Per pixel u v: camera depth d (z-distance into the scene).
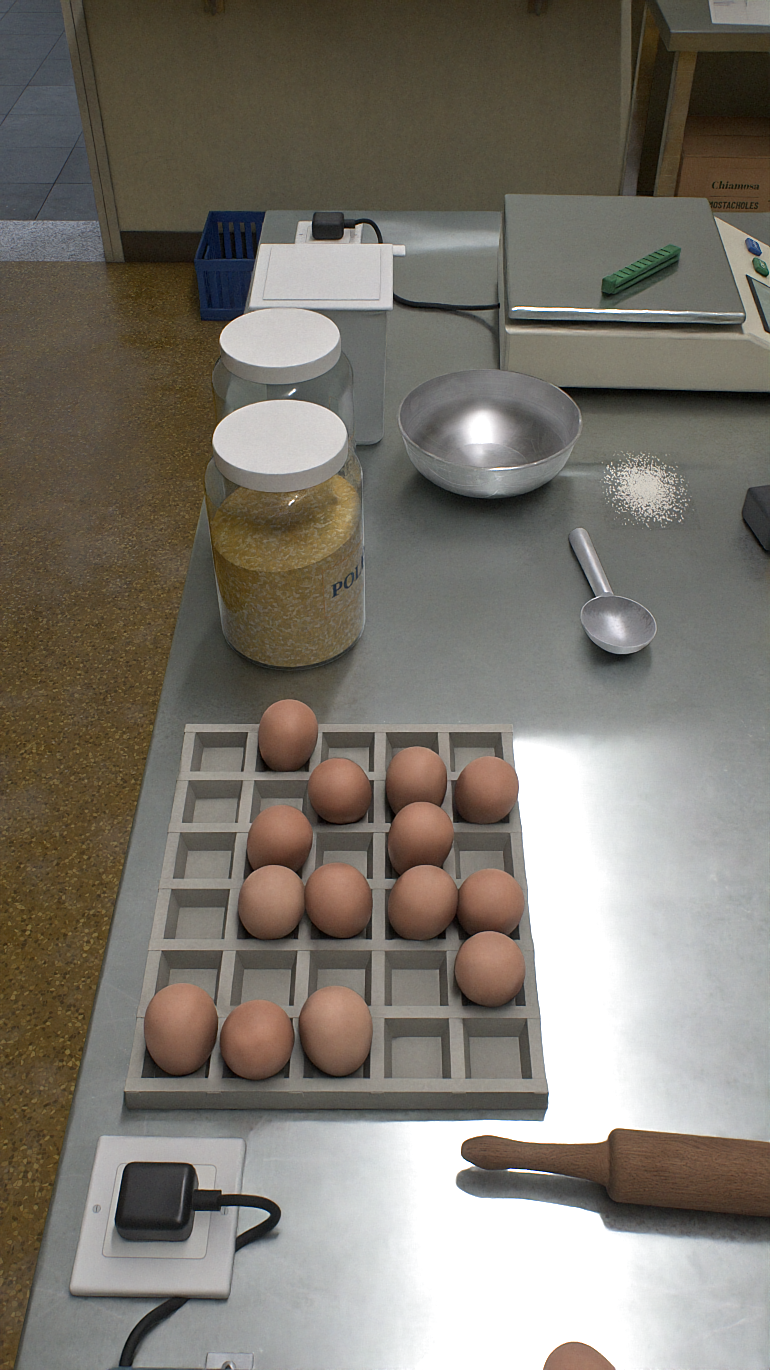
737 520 1.104
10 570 2.441
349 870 0.752
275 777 0.858
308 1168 0.675
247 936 0.780
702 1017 0.742
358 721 0.923
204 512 1.115
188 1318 0.619
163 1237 0.630
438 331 1.358
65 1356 0.607
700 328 1.202
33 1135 1.594
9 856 1.924
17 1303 1.445
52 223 3.621
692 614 1.011
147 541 2.508
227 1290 0.621
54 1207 0.660
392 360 1.312
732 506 1.119
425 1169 0.674
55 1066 1.664
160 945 0.758
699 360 1.214
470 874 0.815
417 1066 0.715
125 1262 0.630
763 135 2.836
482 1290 0.629
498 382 1.187
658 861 0.827
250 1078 0.686
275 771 0.882
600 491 1.137
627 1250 0.643
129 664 2.242
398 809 0.826
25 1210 1.524
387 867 0.808
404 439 1.110
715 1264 0.638
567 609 1.016
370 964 0.751
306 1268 0.637
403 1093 0.689
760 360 1.210
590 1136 0.688
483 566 1.057
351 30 3.000
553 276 1.239
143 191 3.295
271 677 0.958
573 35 2.997
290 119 3.153
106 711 2.154
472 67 3.054
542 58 3.036
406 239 1.528
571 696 0.942
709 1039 0.731
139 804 0.865
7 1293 1.453
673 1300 0.625
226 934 0.764
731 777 0.881
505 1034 0.727
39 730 2.121
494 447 1.185
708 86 3.074
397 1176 0.672
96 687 2.198
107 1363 0.605
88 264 3.425
